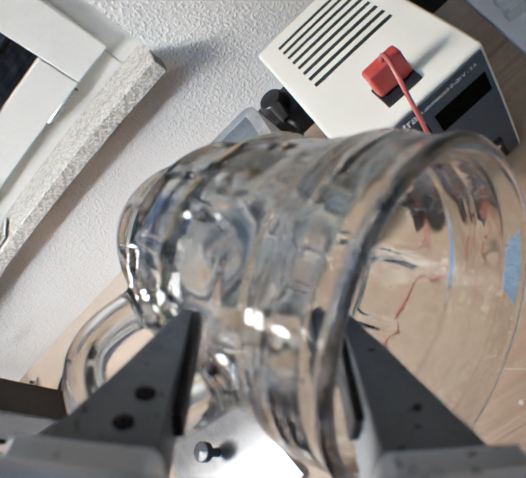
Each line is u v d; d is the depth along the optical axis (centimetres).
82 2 48.9
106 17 51.2
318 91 38.1
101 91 56.9
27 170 61.4
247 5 51.9
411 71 32.1
